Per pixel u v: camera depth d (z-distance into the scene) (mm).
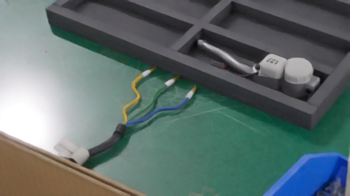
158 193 778
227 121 848
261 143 819
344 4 957
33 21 1013
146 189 783
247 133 832
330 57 904
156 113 865
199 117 856
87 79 918
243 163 800
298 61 849
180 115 860
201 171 796
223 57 899
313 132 826
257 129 835
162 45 943
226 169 795
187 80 902
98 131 851
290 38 935
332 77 853
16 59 956
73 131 853
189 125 847
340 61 897
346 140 814
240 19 971
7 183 675
